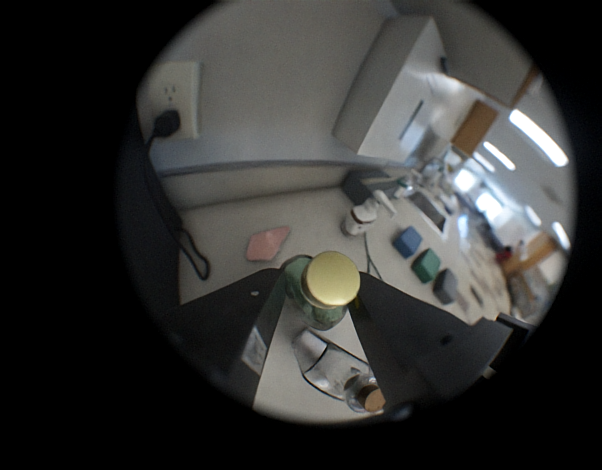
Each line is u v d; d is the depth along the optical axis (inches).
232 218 8.80
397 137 12.11
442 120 26.00
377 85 7.71
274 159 10.92
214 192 8.09
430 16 2.68
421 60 5.83
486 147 101.26
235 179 8.88
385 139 11.23
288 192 13.95
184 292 3.19
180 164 5.11
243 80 4.92
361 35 5.80
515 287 62.21
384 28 5.34
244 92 5.54
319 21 3.98
